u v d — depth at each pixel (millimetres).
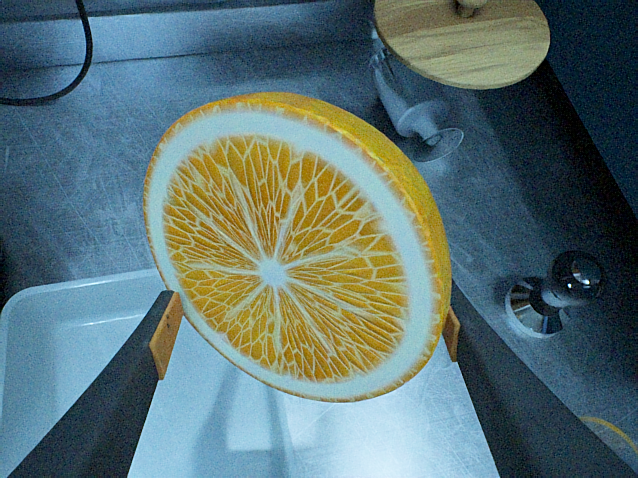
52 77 555
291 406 413
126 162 511
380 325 101
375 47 617
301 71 589
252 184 100
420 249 88
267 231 104
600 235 515
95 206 485
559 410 79
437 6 436
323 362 115
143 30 545
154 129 533
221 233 111
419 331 97
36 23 512
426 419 417
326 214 94
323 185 92
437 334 95
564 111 592
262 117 91
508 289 478
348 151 86
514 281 483
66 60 558
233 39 580
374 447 404
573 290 389
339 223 94
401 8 435
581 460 70
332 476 391
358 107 570
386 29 425
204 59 586
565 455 71
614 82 467
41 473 74
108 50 558
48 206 481
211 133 98
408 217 86
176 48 574
